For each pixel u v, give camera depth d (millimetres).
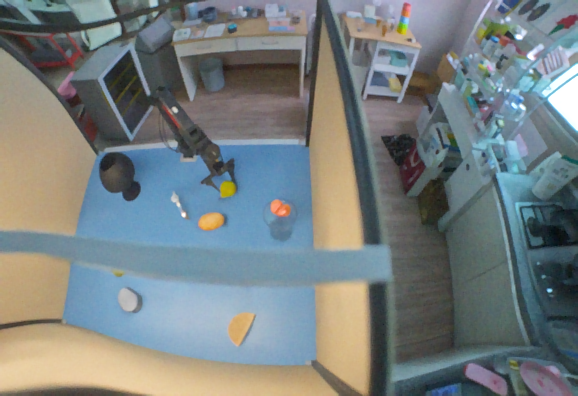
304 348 935
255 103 2557
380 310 279
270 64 2759
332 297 642
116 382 297
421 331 1634
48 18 3237
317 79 949
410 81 2575
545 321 856
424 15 2029
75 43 3055
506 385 729
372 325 267
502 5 1033
